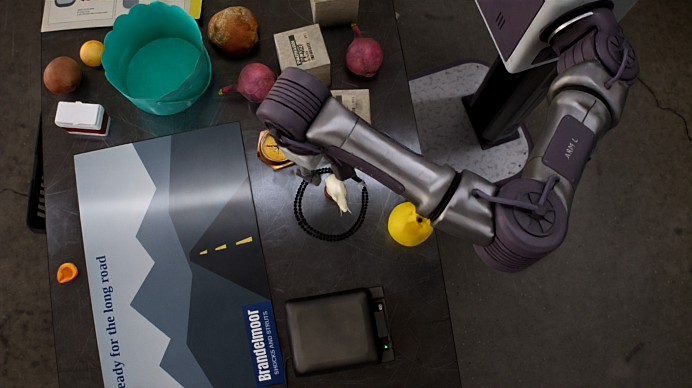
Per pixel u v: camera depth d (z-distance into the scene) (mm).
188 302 1143
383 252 1172
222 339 1131
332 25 1254
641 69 2345
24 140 2229
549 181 770
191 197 1182
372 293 1075
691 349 2132
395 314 1150
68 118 1134
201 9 1263
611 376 2109
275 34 1142
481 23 2363
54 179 1185
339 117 746
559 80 888
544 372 2108
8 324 2094
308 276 1160
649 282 2179
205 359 1123
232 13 1195
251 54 1245
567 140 826
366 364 1023
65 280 1134
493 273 2173
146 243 1162
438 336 1144
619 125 2295
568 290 2167
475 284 2164
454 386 1126
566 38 956
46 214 1171
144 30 1203
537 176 786
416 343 1140
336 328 1024
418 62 2323
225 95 1226
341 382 1123
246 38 1203
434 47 2337
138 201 1178
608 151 2273
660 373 2113
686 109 2318
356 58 1181
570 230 2210
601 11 903
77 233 1165
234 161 1197
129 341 1125
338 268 1165
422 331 1145
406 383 1126
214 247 1164
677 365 2120
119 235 1164
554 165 800
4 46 2303
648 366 2118
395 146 753
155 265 1154
